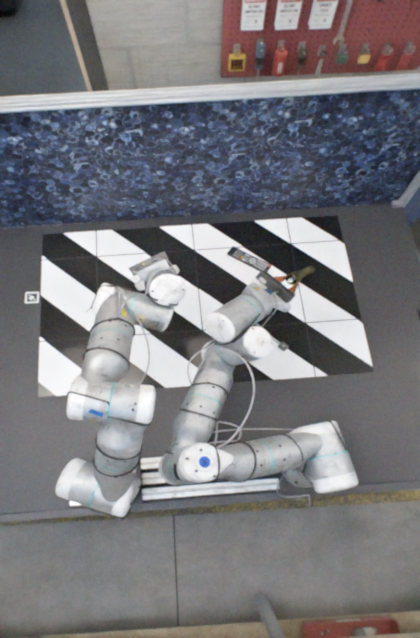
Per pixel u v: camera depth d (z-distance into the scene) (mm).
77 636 2089
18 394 1792
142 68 1884
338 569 2361
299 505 2466
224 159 1713
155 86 1976
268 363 1836
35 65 3563
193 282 1959
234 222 2062
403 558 2379
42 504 1654
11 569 2360
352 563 2371
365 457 1712
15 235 2038
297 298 1933
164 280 1270
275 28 1693
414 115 1566
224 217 2072
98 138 1557
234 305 1270
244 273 1974
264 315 1331
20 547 2395
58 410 1771
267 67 1897
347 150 1717
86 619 2283
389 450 1721
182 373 1821
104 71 1888
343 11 1679
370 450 1721
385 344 1865
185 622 2279
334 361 1839
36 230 2047
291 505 2466
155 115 1476
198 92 1374
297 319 1901
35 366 1831
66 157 1636
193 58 1852
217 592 2325
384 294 1941
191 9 1654
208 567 2364
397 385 1806
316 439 1271
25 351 1853
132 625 2275
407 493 2488
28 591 2325
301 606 2304
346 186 1943
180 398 1788
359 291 1946
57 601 2310
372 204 2098
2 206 1893
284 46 1770
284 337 1874
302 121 1553
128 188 1840
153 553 2386
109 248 2015
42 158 1632
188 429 1198
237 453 1158
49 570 2358
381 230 2049
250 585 2336
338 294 1940
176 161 1703
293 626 2103
